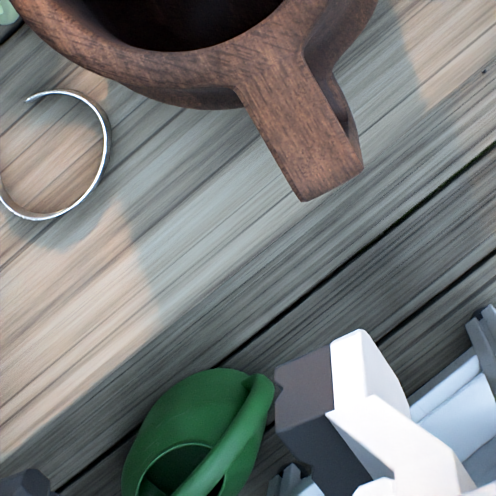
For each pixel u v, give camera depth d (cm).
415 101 46.7
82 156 48.5
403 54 46.3
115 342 50.0
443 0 45.7
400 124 46.9
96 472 136.2
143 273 49.2
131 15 44.2
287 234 128.2
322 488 15.8
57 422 135.5
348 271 128.3
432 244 126.7
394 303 128.4
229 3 45.7
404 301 128.3
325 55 38.0
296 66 30.0
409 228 126.6
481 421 114.7
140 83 30.6
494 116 123.3
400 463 13.2
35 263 49.7
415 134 124.6
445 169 125.0
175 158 48.1
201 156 48.0
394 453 13.4
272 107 30.3
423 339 128.9
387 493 12.9
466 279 127.1
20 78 48.1
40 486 18.0
